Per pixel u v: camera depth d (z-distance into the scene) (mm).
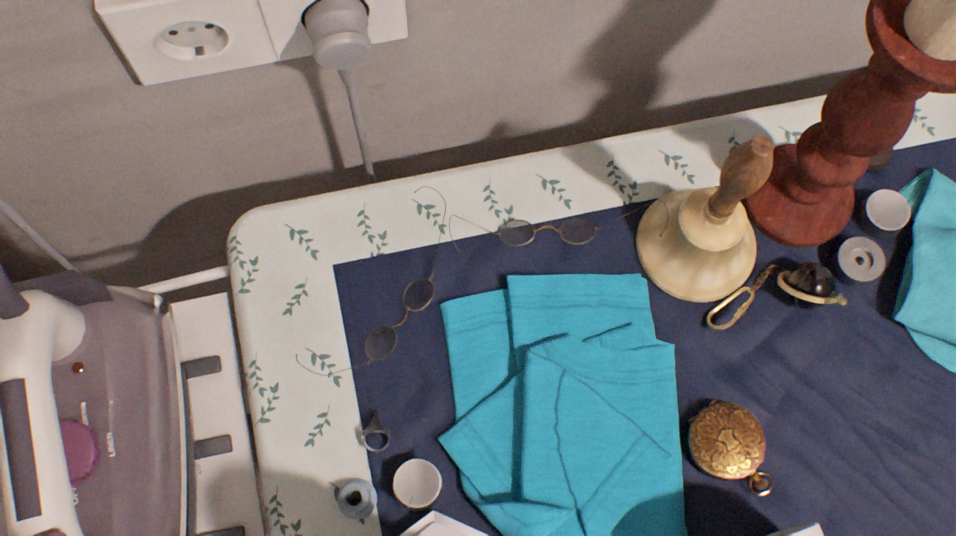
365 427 660
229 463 669
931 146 724
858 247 684
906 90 525
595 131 856
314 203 707
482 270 693
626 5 672
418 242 699
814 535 556
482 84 734
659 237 680
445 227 702
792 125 728
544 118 810
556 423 641
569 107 801
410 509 641
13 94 618
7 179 718
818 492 649
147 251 896
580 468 633
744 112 733
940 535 642
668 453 638
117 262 906
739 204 650
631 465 634
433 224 703
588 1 657
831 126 583
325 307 684
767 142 549
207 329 696
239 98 680
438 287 689
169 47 598
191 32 593
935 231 686
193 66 614
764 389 669
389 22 614
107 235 845
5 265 859
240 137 732
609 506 625
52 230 813
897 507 647
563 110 804
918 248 684
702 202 645
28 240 822
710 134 725
